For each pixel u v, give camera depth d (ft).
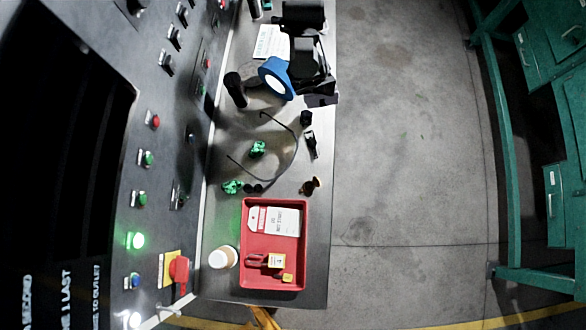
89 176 0.882
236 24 2.841
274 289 2.130
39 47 0.575
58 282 0.685
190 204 2.008
